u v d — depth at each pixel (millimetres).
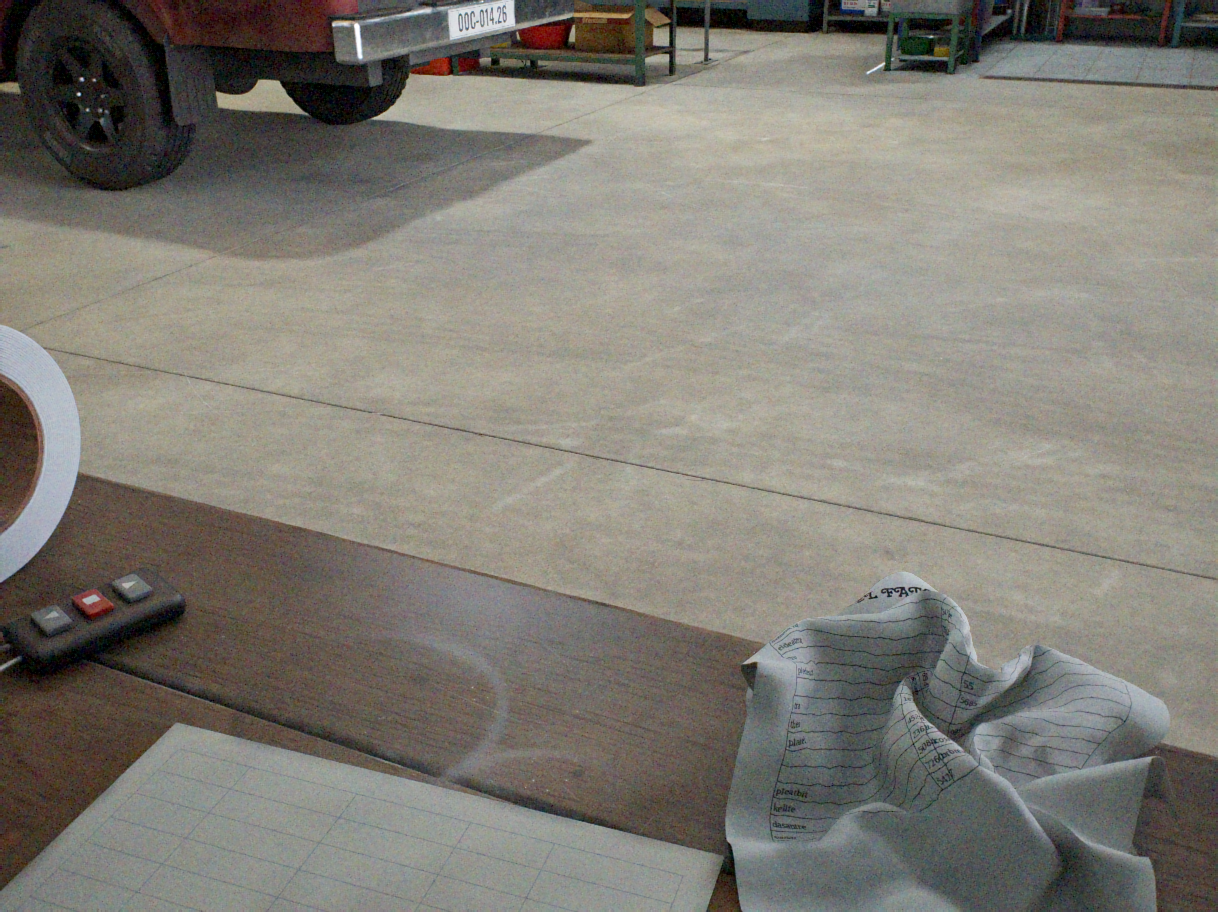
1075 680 389
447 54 4807
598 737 431
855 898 359
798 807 390
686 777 411
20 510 537
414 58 4606
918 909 346
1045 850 343
